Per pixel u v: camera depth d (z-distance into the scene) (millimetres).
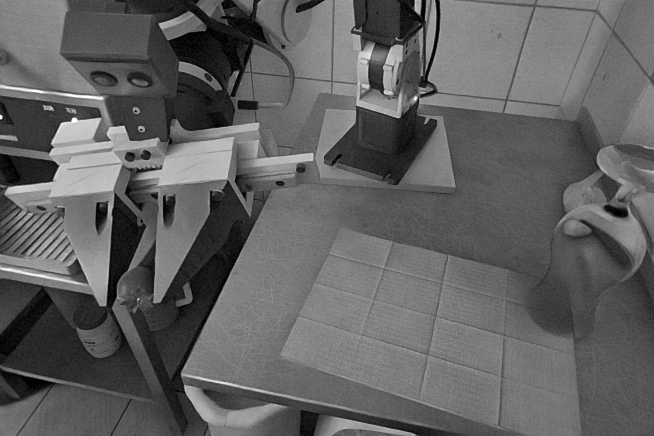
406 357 476
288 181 267
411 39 612
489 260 591
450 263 580
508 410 435
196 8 282
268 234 620
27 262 866
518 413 433
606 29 825
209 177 254
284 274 566
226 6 374
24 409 1297
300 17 377
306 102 1141
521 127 856
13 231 924
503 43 958
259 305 529
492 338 496
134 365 1233
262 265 576
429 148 766
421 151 758
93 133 289
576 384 457
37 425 1264
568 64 959
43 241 906
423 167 723
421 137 773
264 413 829
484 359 477
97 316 1171
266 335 498
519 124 864
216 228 260
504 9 916
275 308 526
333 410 443
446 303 531
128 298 247
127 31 210
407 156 728
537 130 848
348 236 614
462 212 664
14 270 877
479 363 473
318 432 1069
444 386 453
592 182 634
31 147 962
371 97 716
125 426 1267
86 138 287
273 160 266
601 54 830
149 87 235
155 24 213
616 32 780
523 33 938
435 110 900
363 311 520
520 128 853
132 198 283
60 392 1338
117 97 249
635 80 688
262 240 611
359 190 698
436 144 776
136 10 284
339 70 1070
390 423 437
